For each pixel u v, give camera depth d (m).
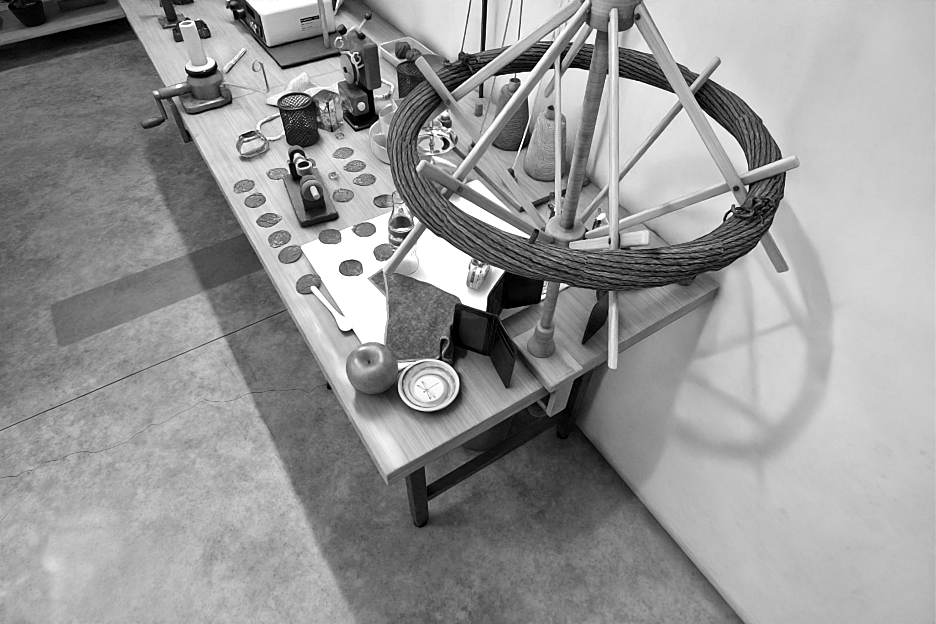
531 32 0.566
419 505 1.459
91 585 1.462
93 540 1.539
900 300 0.778
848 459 0.962
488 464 1.556
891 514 0.929
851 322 0.856
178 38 1.653
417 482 1.346
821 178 0.806
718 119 0.674
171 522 1.580
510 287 0.951
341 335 0.954
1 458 1.686
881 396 0.861
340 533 1.575
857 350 0.866
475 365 0.920
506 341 0.839
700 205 1.020
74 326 2.029
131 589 1.460
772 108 0.826
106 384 1.872
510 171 1.183
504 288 0.942
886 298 0.794
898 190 0.722
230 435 1.763
